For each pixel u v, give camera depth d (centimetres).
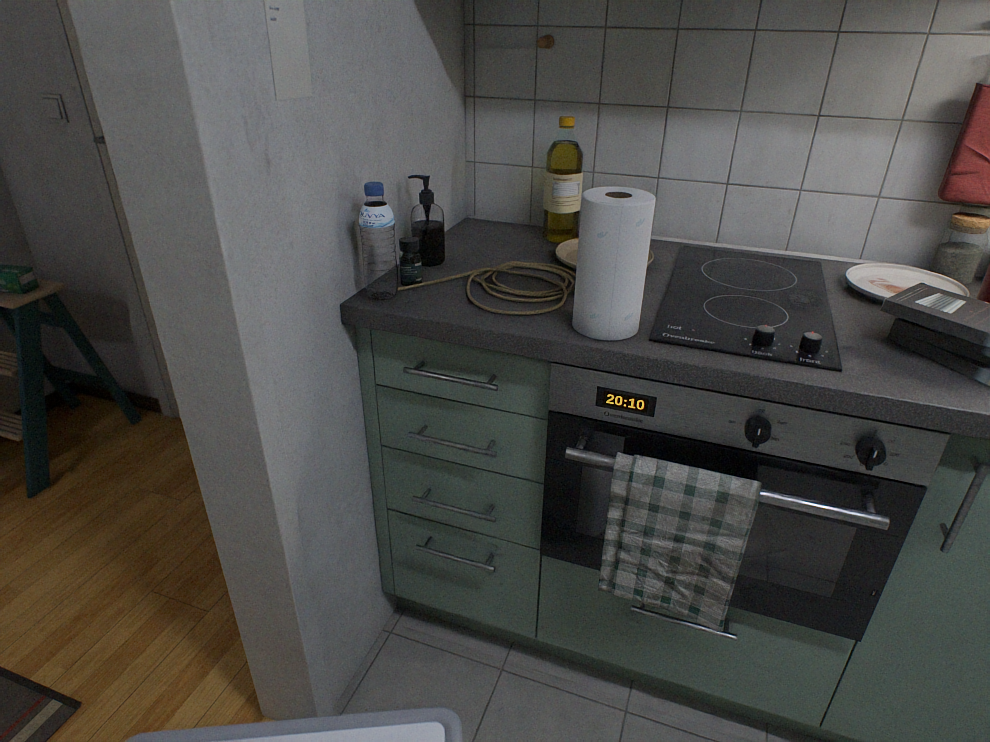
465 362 120.3
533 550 136.7
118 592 176.0
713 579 109.9
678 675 138.9
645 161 147.3
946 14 117.5
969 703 116.3
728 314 115.3
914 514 100.7
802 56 127.9
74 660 157.7
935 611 110.1
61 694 149.3
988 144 118.3
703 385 101.4
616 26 136.8
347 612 145.7
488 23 145.3
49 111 201.4
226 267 87.7
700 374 100.8
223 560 121.7
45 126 206.6
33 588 176.9
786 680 128.9
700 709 148.1
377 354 126.8
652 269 136.4
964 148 119.7
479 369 119.9
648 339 107.7
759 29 128.4
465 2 145.0
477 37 147.5
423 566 151.6
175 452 230.8
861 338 108.7
